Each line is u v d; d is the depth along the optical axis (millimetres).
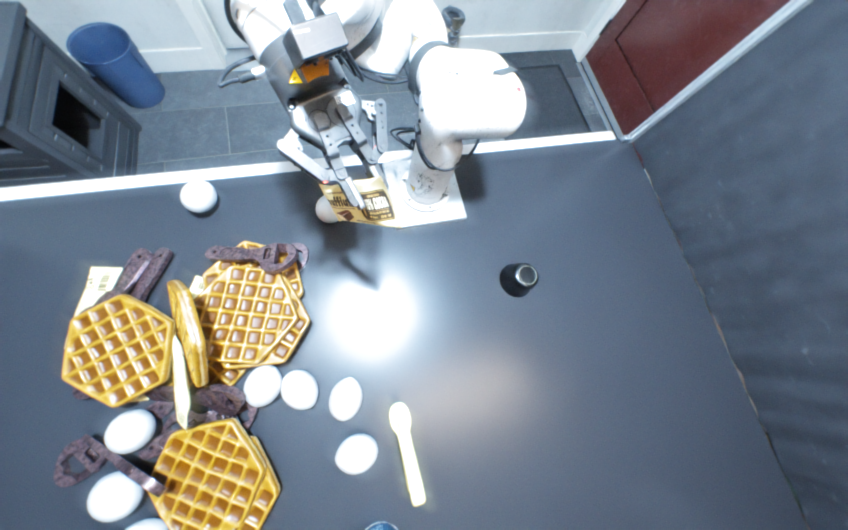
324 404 591
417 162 589
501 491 593
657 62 1613
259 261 571
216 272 588
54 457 510
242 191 689
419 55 533
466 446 607
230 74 1644
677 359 728
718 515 640
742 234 690
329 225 696
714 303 769
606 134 906
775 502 665
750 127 646
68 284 585
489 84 448
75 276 591
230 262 603
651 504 627
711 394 715
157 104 1531
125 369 513
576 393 669
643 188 864
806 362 622
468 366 652
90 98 1214
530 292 722
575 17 1884
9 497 488
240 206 678
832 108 539
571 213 803
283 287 572
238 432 506
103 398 501
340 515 544
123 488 471
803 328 622
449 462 594
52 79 1060
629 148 900
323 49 233
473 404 631
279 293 573
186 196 604
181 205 660
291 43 231
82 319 516
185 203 608
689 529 624
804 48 559
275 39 271
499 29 1836
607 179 854
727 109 679
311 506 542
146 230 634
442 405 622
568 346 697
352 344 630
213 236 651
